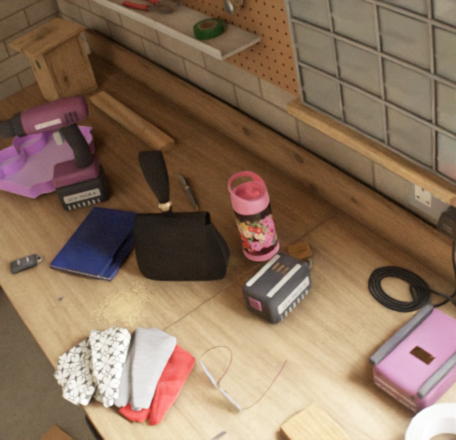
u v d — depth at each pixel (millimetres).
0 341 2534
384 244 1299
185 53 1679
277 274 1199
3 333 2564
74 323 1296
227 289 1290
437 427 964
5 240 1531
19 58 2354
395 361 1025
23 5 2260
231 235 1400
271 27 1253
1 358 2467
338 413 1045
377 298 1197
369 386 1071
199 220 1223
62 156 1722
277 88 1406
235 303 1260
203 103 1671
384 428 1008
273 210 1433
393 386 1011
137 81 1972
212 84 1650
